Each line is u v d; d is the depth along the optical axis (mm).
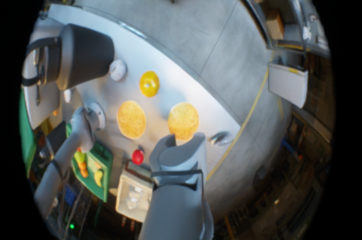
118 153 368
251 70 1168
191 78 304
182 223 52
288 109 1621
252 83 1237
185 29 956
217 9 876
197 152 121
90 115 245
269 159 2173
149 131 347
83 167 325
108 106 300
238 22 930
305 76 364
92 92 273
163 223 51
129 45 249
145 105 316
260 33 965
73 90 229
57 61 51
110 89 283
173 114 333
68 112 270
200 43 1022
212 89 1213
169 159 114
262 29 936
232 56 1091
